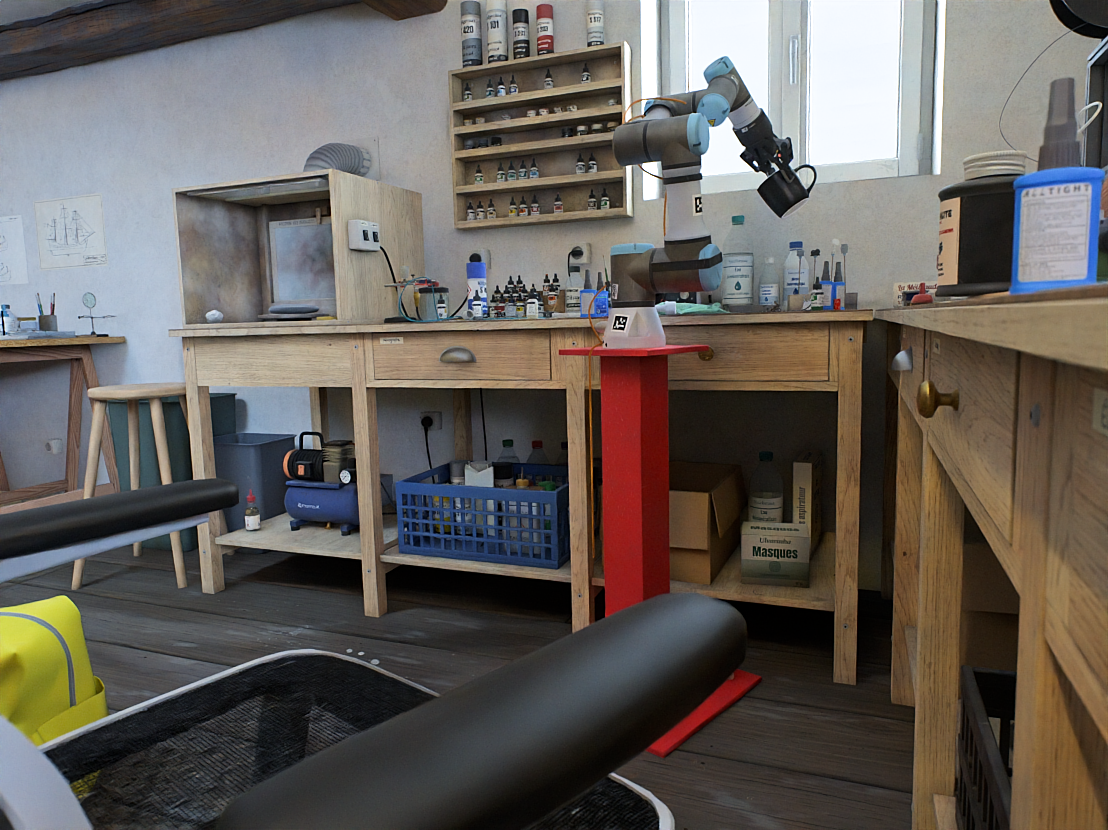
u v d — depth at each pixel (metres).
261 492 2.651
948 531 0.944
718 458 2.295
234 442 2.889
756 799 1.250
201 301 2.255
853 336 1.543
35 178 3.248
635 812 0.542
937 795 0.981
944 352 0.773
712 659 0.365
